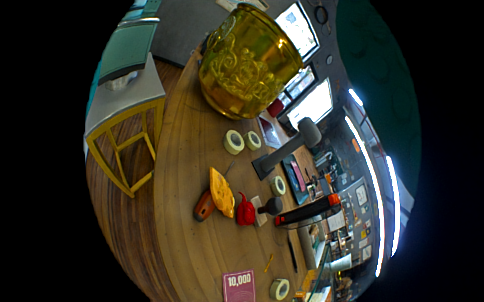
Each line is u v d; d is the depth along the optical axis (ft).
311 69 8.568
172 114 0.582
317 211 0.527
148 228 1.278
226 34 0.499
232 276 0.323
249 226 0.601
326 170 23.994
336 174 21.500
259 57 0.556
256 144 1.048
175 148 0.512
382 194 5.373
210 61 0.624
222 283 0.267
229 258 0.393
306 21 4.566
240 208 0.571
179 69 5.043
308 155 19.147
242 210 0.556
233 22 0.450
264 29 0.437
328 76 9.296
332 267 0.628
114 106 0.314
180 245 0.280
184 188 0.452
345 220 8.533
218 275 0.291
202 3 2.467
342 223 8.759
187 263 0.244
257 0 3.134
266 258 0.518
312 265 0.608
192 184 0.497
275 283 0.382
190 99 0.772
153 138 2.575
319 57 7.189
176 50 4.095
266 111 2.048
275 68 0.619
